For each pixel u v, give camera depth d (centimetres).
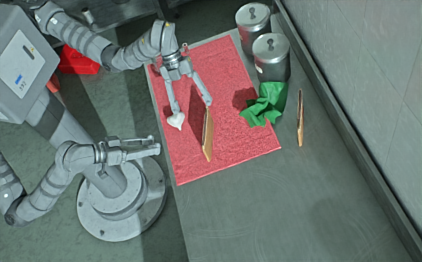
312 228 128.2
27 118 169.2
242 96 160.4
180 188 145.4
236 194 139.5
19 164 279.2
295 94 155.9
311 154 141.4
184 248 223.4
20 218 136.1
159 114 165.2
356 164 135.6
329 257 122.9
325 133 144.5
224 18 311.2
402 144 103.4
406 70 89.0
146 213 234.1
